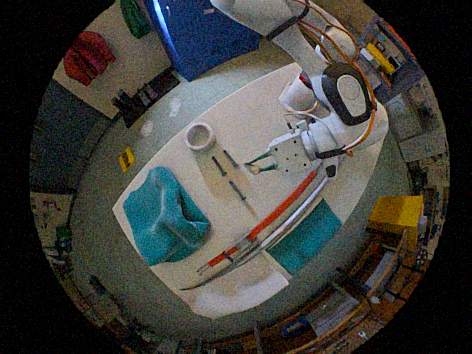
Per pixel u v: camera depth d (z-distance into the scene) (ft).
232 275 1.263
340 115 0.533
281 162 0.940
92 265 3.010
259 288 1.223
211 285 1.199
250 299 1.134
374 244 2.930
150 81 4.040
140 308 2.920
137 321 2.568
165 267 1.304
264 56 4.613
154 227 1.172
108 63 1.716
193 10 1.464
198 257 1.345
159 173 1.332
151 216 1.339
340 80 0.410
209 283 1.210
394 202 2.706
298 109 1.508
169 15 1.232
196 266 1.327
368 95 0.377
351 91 0.407
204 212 1.417
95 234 3.397
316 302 2.662
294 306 3.278
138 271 3.347
